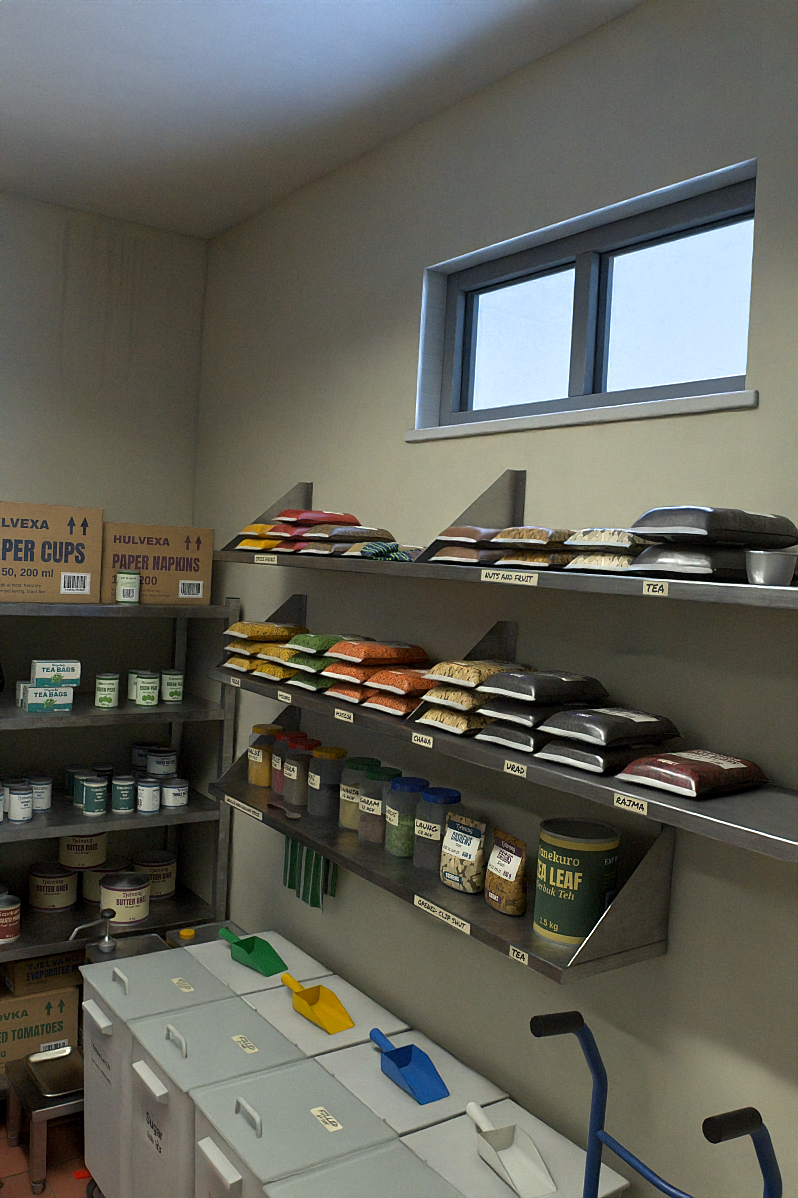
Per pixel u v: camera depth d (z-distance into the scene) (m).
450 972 2.374
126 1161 2.426
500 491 2.192
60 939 3.031
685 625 1.830
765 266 1.702
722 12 1.780
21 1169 2.793
